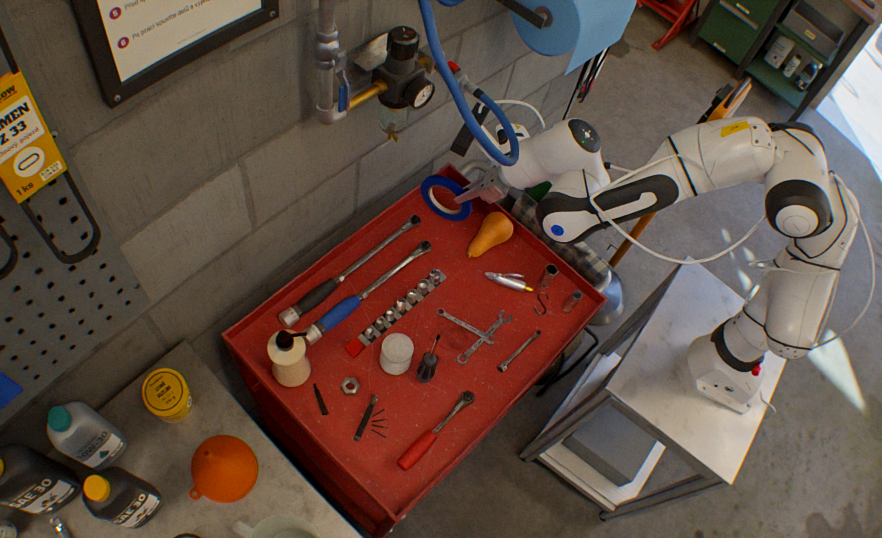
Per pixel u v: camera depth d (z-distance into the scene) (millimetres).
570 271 1274
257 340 1110
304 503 933
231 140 792
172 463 921
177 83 641
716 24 3011
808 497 1954
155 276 860
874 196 2955
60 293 667
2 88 361
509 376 1160
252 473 926
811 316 943
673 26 3111
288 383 1051
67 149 537
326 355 1120
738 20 2890
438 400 1112
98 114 568
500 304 1236
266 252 1096
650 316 1366
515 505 1813
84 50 494
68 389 843
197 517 884
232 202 900
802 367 2253
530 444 1814
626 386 1264
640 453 1702
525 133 1109
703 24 3093
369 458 1035
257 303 1210
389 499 1003
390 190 1351
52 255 614
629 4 1034
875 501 1975
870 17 2262
